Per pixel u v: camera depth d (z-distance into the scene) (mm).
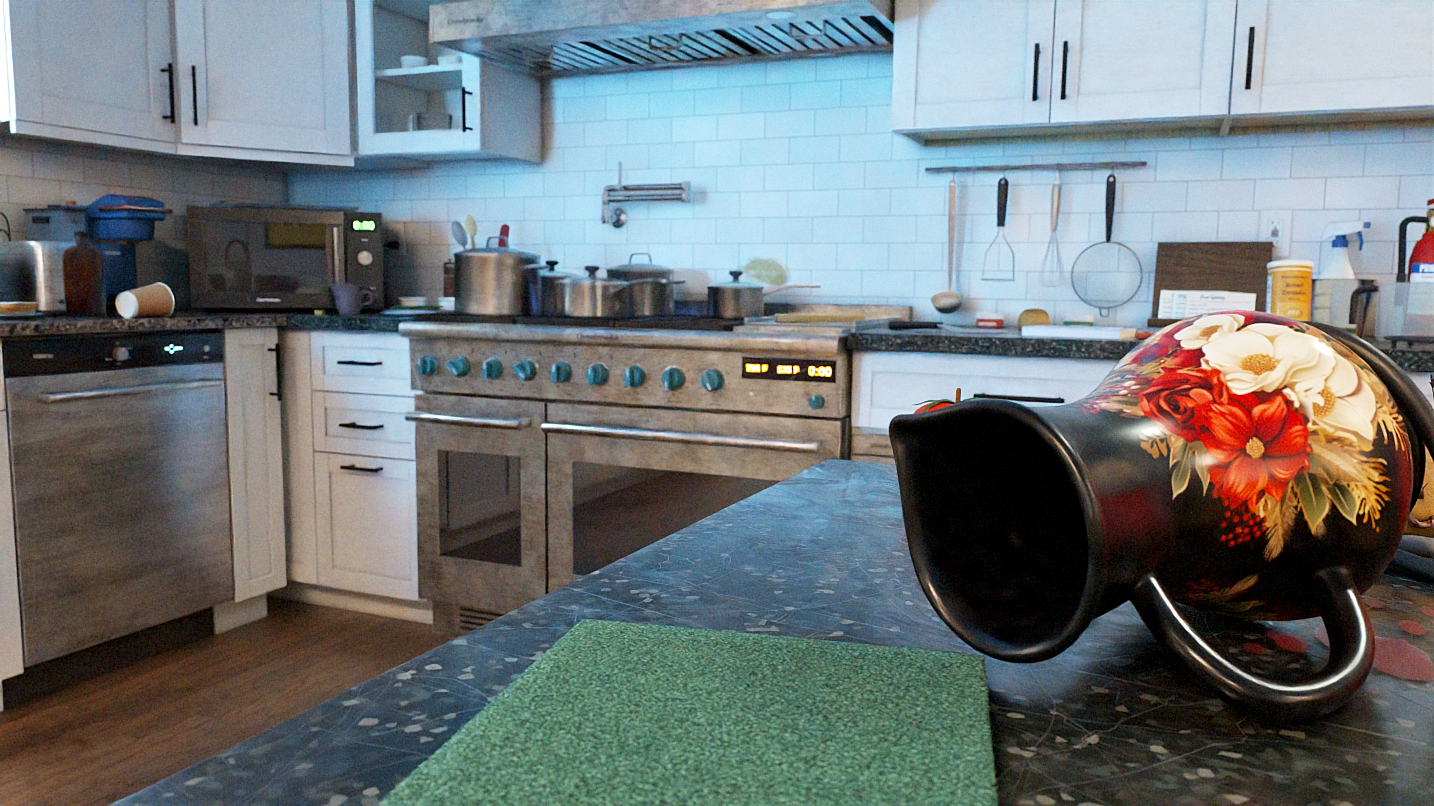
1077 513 338
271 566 3102
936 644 310
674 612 337
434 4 2846
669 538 434
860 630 322
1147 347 330
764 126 3077
